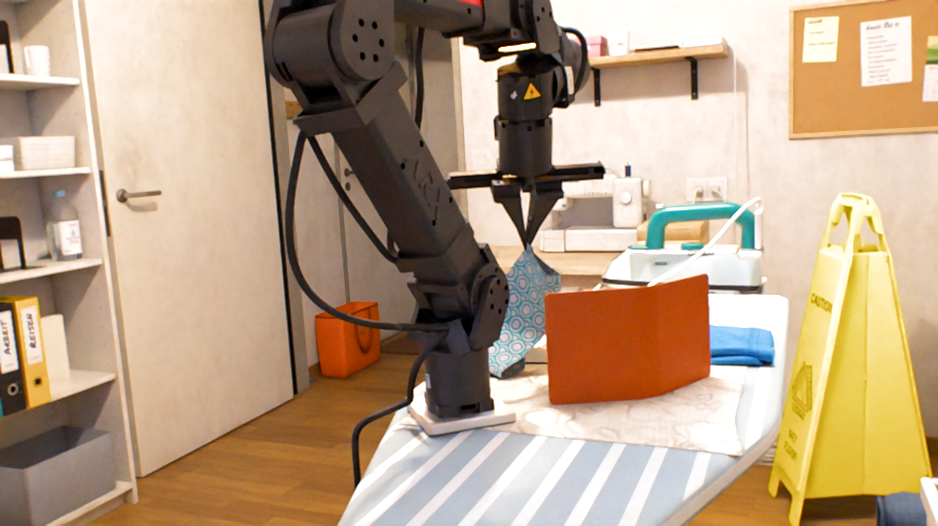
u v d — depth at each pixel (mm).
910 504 1198
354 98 585
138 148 2914
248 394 3503
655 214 1379
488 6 708
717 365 866
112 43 2801
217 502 2708
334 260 4398
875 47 2651
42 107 2611
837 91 2716
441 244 676
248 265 3497
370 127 606
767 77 2803
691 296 798
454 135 5195
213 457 3123
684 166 2962
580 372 761
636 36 2958
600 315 755
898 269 2735
